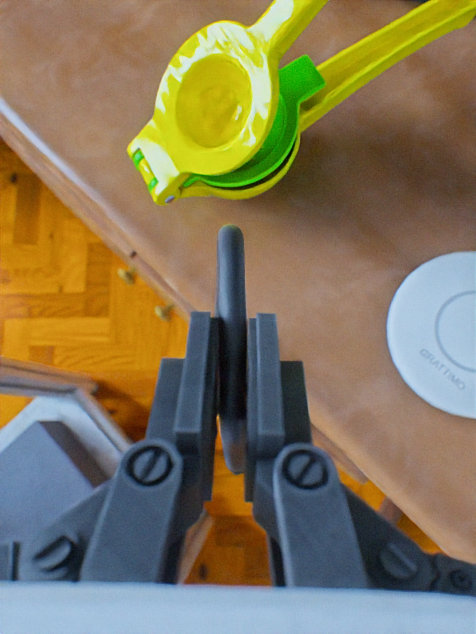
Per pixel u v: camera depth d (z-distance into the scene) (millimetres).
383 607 62
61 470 824
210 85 262
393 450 278
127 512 86
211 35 240
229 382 128
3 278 1165
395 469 276
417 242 301
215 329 121
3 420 1099
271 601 63
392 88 322
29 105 335
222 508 1036
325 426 287
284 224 308
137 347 1114
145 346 1114
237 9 340
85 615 60
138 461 94
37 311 1144
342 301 296
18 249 1178
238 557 1016
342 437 283
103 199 319
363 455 280
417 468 275
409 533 1006
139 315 1129
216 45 240
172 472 94
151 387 1095
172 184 262
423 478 274
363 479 557
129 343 1117
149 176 270
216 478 1049
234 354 123
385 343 290
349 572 79
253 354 115
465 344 277
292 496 89
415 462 276
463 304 282
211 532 1028
